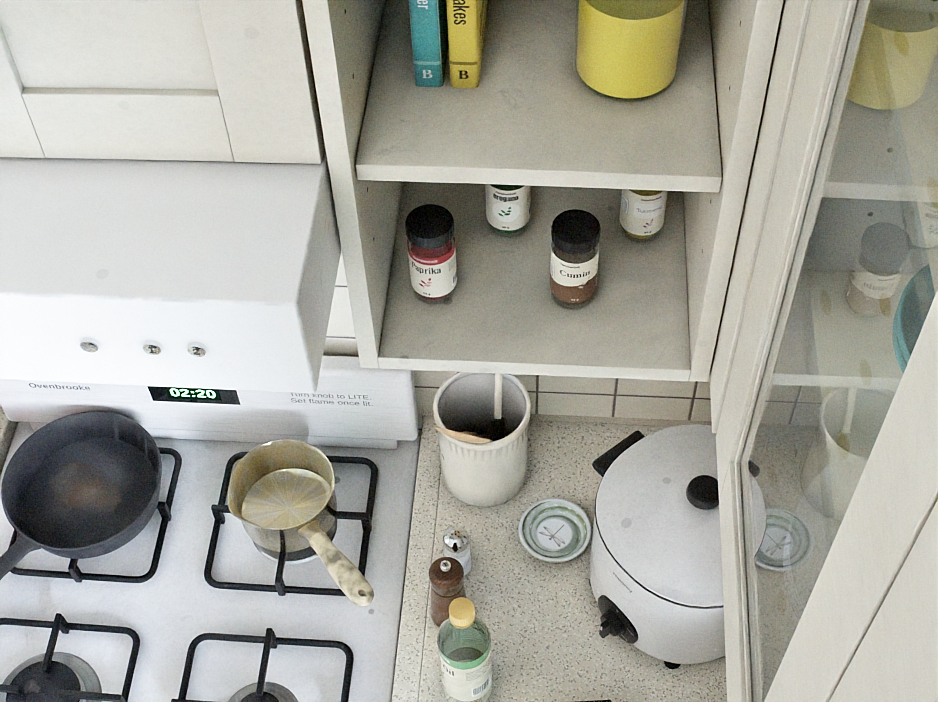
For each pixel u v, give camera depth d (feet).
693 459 5.047
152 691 5.291
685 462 5.037
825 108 2.455
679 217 4.300
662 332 4.006
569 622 5.382
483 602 5.446
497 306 4.079
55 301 3.080
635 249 4.216
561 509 5.667
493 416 5.799
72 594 5.568
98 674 5.338
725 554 3.507
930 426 1.642
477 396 5.678
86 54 3.076
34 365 3.307
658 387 5.771
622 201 4.145
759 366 3.148
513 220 4.180
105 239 3.172
